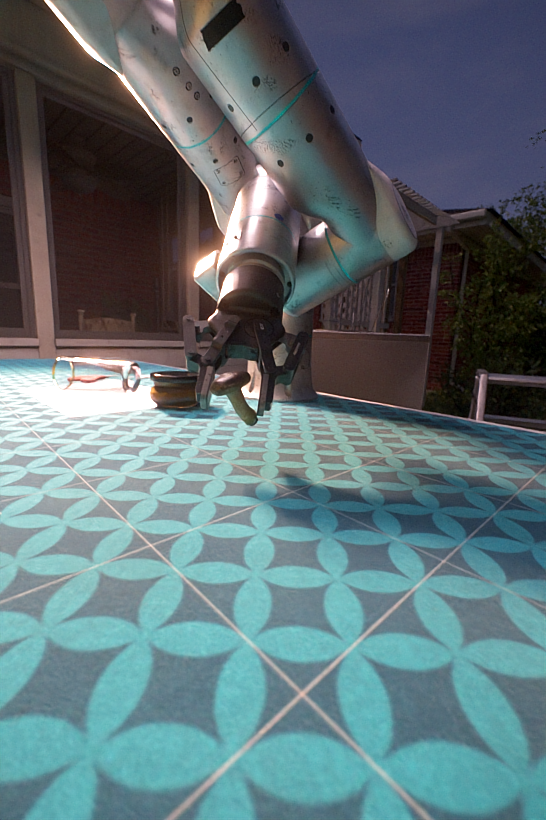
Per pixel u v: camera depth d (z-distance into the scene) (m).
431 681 0.131
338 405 0.658
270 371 0.357
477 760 0.107
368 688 0.128
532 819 0.095
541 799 0.099
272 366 0.359
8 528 0.220
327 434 0.458
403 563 0.199
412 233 0.474
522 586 0.185
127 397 0.660
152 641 0.144
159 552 0.201
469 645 0.147
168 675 0.130
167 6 0.387
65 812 0.093
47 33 1.988
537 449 0.427
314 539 0.220
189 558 0.197
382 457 0.377
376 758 0.107
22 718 0.114
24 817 0.092
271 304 0.396
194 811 0.094
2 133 3.519
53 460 0.335
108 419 0.495
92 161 3.578
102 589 0.171
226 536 0.219
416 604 0.169
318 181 0.421
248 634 0.149
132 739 0.109
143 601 0.165
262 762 0.105
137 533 0.219
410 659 0.140
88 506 0.251
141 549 0.203
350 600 0.170
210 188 0.597
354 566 0.195
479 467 0.358
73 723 0.113
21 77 1.969
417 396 1.948
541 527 0.245
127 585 0.175
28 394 0.655
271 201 0.474
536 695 0.128
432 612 0.164
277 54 0.349
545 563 0.205
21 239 2.121
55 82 2.067
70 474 0.304
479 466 0.361
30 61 1.977
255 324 0.382
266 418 0.534
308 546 0.212
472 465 0.363
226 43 0.339
